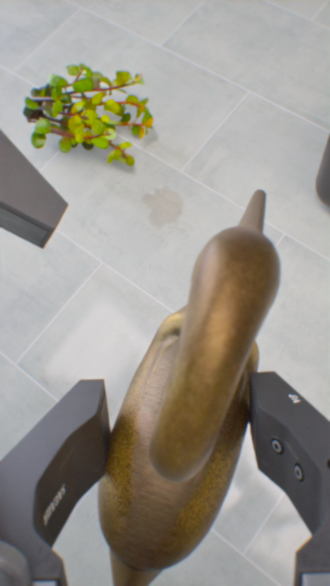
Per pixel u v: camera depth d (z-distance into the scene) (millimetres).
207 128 426
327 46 446
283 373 344
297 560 107
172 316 182
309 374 342
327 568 104
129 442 166
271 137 416
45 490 138
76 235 401
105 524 165
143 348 361
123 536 160
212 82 444
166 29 473
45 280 389
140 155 423
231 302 82
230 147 416
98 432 162
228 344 81
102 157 426
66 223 406
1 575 98
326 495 123
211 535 312
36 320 377
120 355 361
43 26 492
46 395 355
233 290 83
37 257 397
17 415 352
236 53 453
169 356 178
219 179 406
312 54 444
